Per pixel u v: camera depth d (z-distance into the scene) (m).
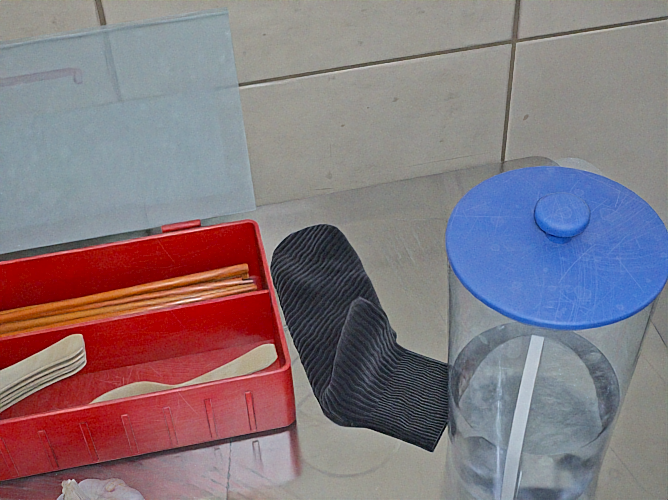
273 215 0.856
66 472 0.691
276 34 0.772
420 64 0.820
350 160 0.872
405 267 0.811
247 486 0.680
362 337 0.715
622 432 0.699
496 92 0.856
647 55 0.865
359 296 0.784
